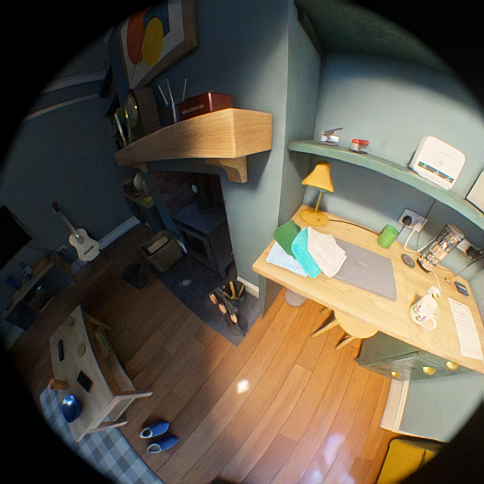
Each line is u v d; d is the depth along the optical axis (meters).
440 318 0.306
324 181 0.413
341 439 0.426
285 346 0.936
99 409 0.268
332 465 0.306
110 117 0.973
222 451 0.423
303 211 0.769
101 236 1.623
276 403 0.661
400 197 0.495
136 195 1.437
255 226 0.686
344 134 0.480
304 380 0.756
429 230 0.467
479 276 0.301
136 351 0.832
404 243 0.602
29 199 0.525
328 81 0.344
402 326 0.329
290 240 0.527
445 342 0.240
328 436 0.460
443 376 0.277
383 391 0.587
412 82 0.168
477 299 0.281
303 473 0.298
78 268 1.364
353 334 0.574
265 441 0.481
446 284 0.401
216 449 0.430
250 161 0.470
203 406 0.632
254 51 0.189
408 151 0.355
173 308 1.134
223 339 0.976
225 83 0.291
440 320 0.301
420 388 0.376
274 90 0.262
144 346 0.873
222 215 1.030
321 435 0.474
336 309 0.422
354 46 0.165
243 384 0.755
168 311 1.111
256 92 0.285
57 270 0.902
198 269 1.423
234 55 0.210
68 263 1.209
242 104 0.329
